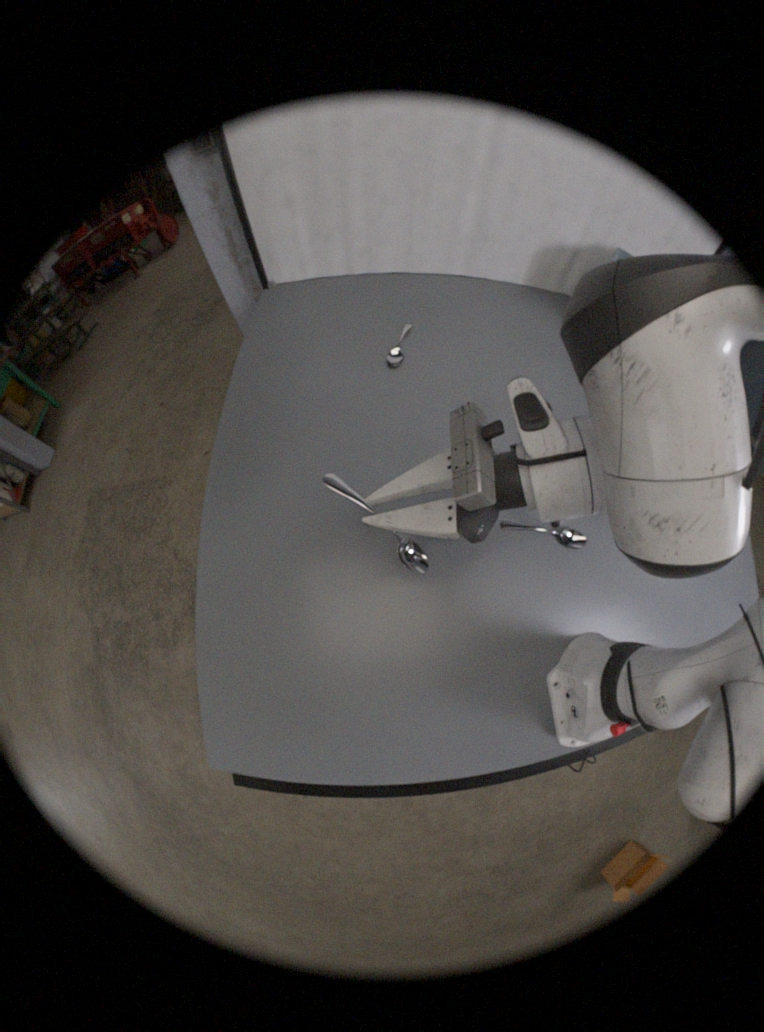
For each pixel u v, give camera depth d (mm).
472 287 684
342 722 419
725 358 57
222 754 394
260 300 667
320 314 639
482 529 252
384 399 563
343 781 391
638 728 402
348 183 397
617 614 461
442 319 635
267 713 419
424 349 603
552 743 404
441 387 573
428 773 396
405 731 416
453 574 480
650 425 93
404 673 441
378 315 635
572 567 483
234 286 709
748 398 722
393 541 492
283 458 529
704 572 97
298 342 610
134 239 1544
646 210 289
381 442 538
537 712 421
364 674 440
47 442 1392
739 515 77
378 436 541
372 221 520
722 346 55
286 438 540
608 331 88
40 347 1375
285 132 217
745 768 70
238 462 528
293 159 304
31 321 1942
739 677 131
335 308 645
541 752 401
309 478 519
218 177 314
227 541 489
